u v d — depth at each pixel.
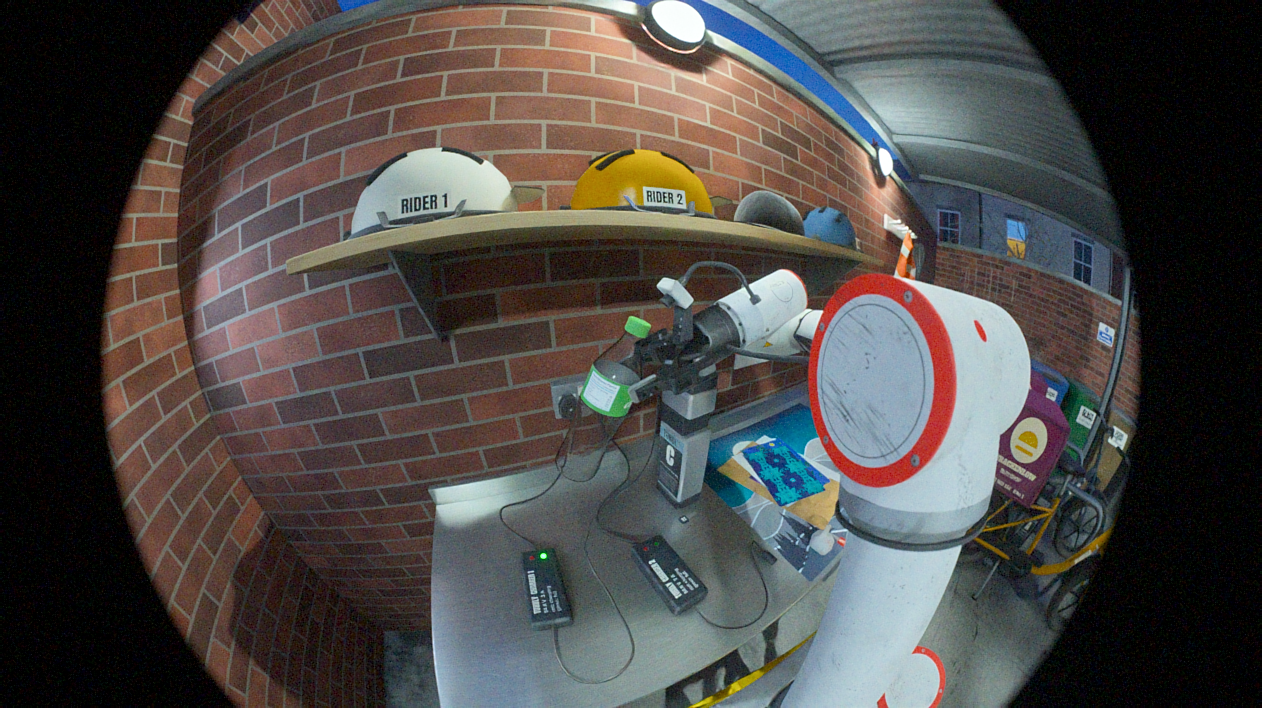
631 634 0.357
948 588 0.553
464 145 0.429
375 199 0.245
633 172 0.381
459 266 0.514
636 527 0.602
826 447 0.153
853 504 0.120
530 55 0.391
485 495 0.673
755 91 0.619
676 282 0.331
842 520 0.127
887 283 0.100
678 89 0.544
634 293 0.692
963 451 0.068
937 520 0.070
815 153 0.797
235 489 0.270
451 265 0.506
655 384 0.339
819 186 0.853
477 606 0.383
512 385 0.640
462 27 0.291
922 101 0.507
